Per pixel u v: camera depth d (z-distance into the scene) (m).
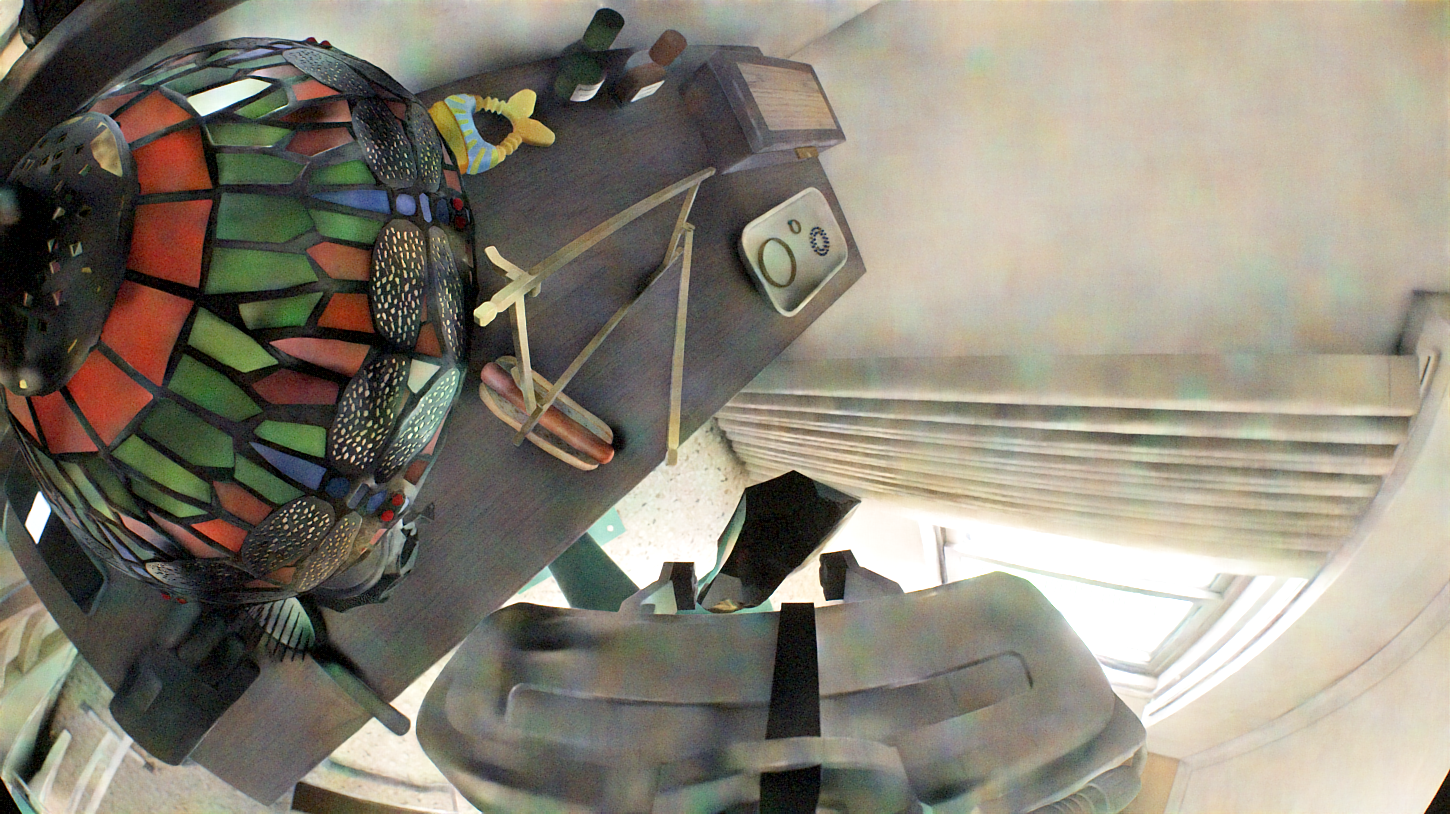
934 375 0.728
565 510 0.318
